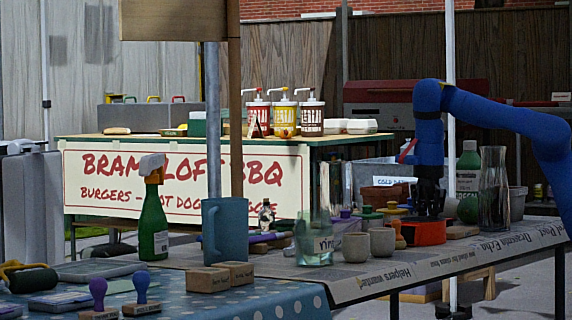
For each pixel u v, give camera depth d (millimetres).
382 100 8847
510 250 3057
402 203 3575
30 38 9128
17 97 9039
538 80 9002
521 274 7101
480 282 6873
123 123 7478
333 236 2695
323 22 10063
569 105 8002
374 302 6360
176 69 10344
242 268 2470
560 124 3031
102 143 7179
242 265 2472
